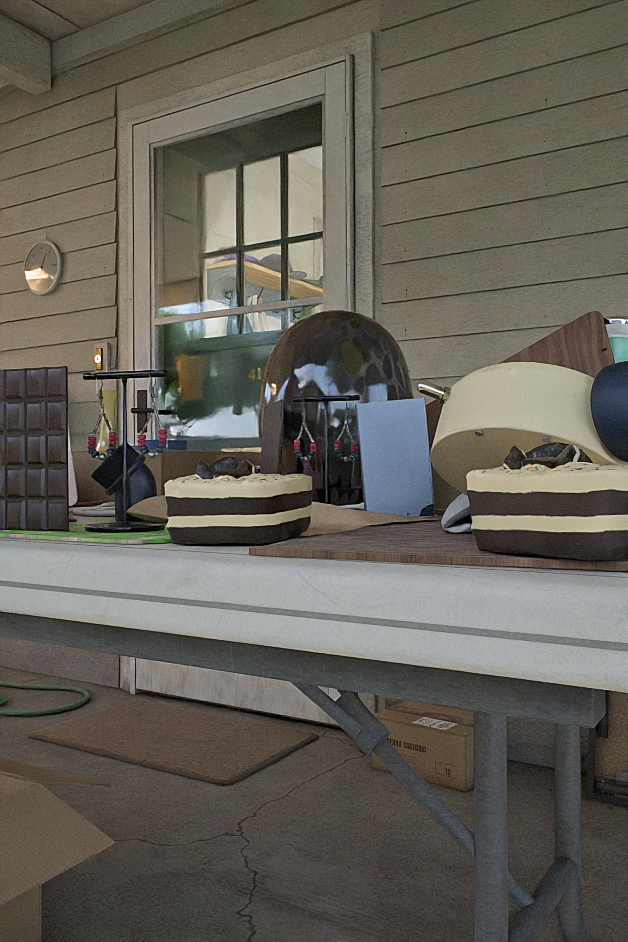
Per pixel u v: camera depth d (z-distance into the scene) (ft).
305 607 1.303
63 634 1.774
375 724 2.619
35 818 4.121
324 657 1.430
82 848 4.014
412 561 1.348
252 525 1.632
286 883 5.194
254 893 5.073
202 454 3.711
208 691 9.054
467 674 1.292
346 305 8.113
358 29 8.209
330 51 8.304
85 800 6.527
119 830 5.976
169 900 4.996
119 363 9.936
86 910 4.887
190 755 7.410
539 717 1.233
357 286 8.144
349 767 7.222
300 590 1.308
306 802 6.464
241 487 1.614
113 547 1.666
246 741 7.803
